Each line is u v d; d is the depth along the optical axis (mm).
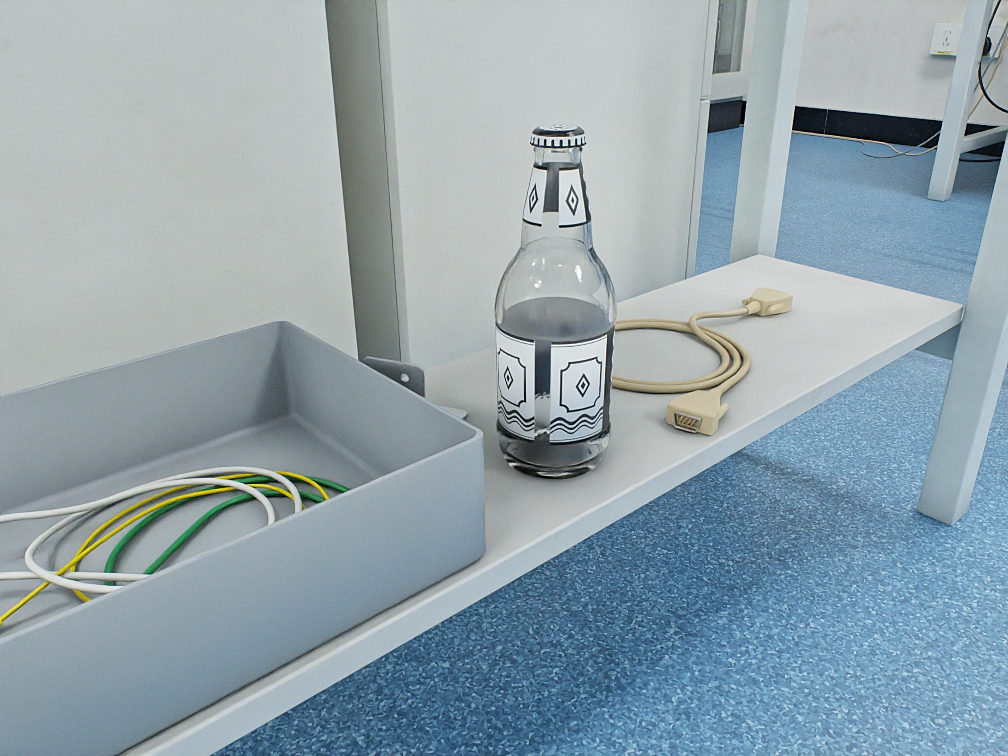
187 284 579
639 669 634
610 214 833
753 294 713
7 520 398
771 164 834
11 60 470
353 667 364
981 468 891
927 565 743
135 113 522
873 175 2253
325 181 624
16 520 401
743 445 538
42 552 414
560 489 466
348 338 683
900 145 2664
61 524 423
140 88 519
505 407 466
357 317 772
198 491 455
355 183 706
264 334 510
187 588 301
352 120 681
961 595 707
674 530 795
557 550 438
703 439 516
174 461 493
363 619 366
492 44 673
